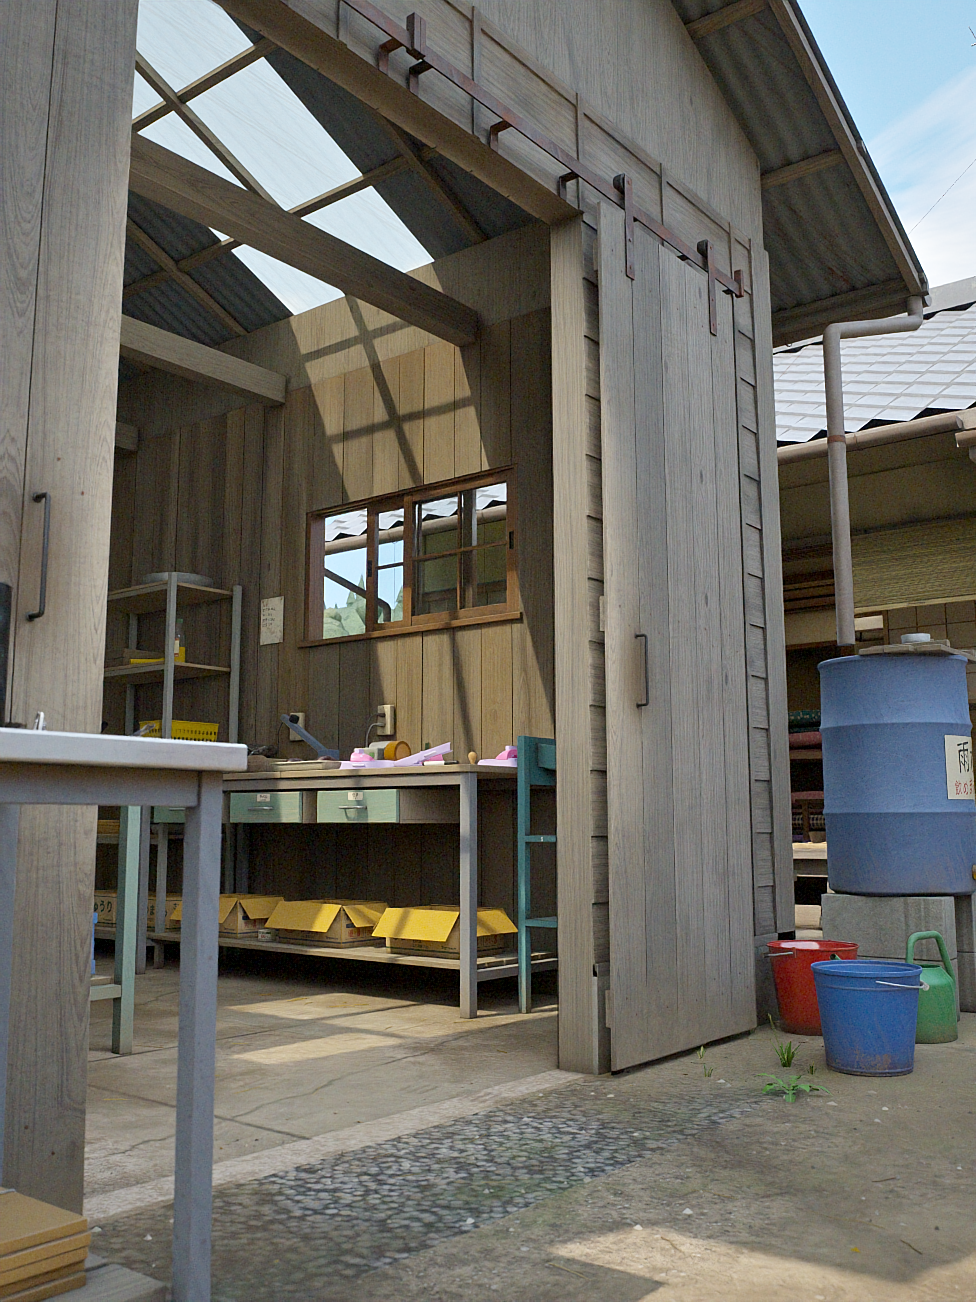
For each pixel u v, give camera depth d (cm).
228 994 423.6
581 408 313.4
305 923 433.7
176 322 595.8
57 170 182.8
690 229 371.7
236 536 563.4
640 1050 290.0
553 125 313.3
